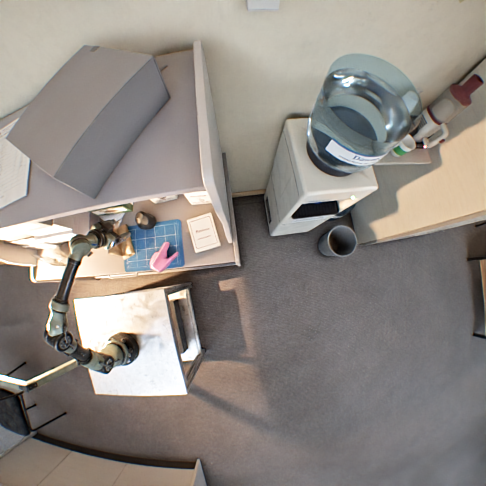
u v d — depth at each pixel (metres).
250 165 1.215
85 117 0.278
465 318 1.428
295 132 0.742
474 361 1.334
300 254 1.605
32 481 0.765
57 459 1.066
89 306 0.990
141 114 0.364
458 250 1.547
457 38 0.339
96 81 0.293
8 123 0.437
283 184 0.972
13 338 1.535
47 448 1.159
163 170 0.379
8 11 0.204
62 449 1.204
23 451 1.022
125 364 0.893
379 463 1.220
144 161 0.384
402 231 1.048
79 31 0.321
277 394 1.426
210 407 1.421
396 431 1.281
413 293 1.509
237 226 1.656
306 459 1.291
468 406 1.240
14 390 1.429
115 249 0.926
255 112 0.762
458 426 1.206
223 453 1.334
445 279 1.510
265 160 1.172
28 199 0.384
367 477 1.195
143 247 0.958
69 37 0.325
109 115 0.299
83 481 0.916
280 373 1.456
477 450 1.096
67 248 0.974
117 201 0.373
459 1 0.238
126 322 0.972
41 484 0.769
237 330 1.527
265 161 1.184
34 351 1.513
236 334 1.522
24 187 0.384
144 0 0.299
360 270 1.566
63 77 0.304
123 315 0.979
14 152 0.406
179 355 0.971
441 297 1.484
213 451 1.340
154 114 0.396
